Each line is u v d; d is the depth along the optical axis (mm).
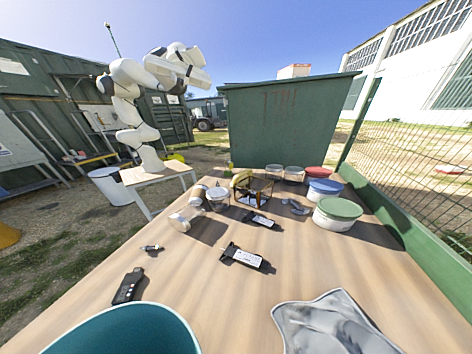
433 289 260
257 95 881
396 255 322
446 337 207
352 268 301
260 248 357
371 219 427
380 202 424
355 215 349
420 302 244
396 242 352
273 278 292
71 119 2755
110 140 3198
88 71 2904
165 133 4851
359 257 322
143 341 200
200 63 513
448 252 253
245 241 379
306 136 951
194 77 476
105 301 270
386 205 401
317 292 265
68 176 2719
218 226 434
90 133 2826
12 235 1406
